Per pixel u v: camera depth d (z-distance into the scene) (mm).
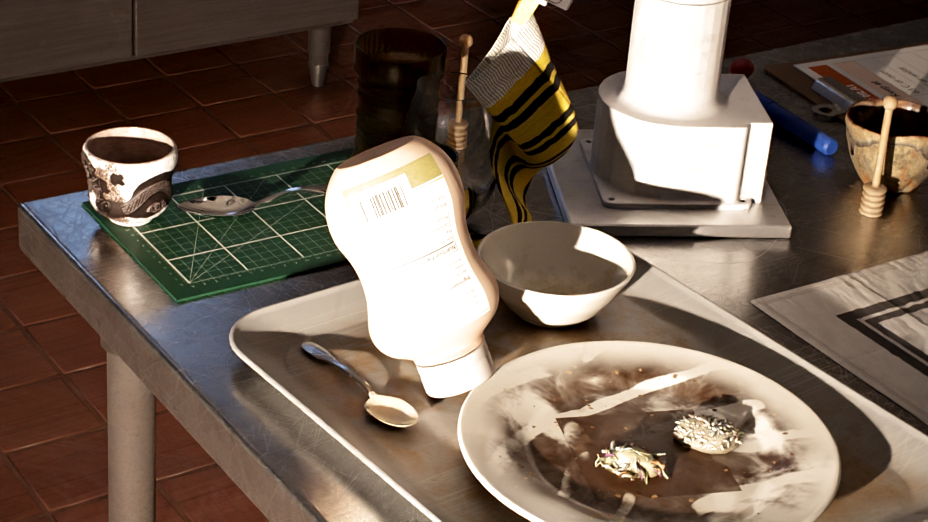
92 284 1561
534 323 1539
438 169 1391
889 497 1371
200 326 1511
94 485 2871
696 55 1676
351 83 4186
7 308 3289
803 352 1541
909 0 4854
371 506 1324
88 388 3092
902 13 4777
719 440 1386
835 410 1454
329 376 1456
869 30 2149
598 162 1740
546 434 1395
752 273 1648
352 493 1335
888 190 1798
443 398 1441
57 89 4056
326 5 3995
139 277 1570
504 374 1438
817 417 1415
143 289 1554
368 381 1454
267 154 1780
